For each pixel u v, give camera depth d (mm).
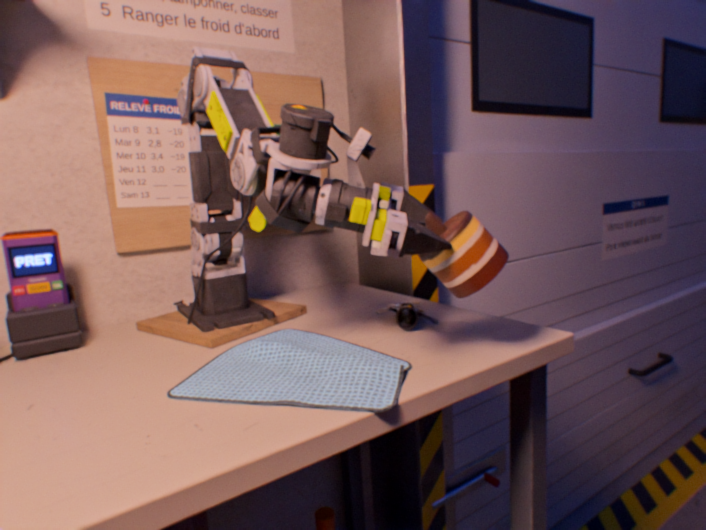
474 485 1216
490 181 1233
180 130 911
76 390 577
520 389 685
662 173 1774
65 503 354
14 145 781
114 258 884
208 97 671
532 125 1379
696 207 1979
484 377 559
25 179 794
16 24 766
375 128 1056
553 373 1414
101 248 870
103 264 874
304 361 595
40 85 793
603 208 1562
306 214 550
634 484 1691
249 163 575
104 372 634
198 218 770
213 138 757
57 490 371
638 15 1647
